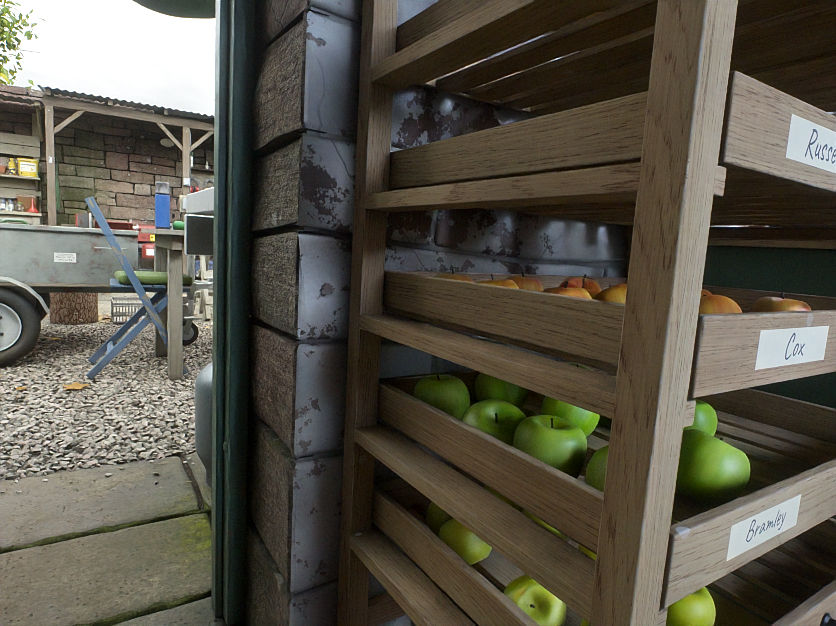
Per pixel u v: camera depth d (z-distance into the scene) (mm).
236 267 904
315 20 694
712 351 382
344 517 798
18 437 1810
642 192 365
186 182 6316
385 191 732
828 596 600
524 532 503
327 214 738
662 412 362
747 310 879
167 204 2980
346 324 782
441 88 780
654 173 357
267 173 866
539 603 569
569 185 419
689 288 358
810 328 466
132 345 3376
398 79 679
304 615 812
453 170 613
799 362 464
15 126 6127
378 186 725
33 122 6174
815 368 485
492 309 560
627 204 664
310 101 707
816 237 796
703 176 348
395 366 838
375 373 765
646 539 375
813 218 704
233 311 912
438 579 658
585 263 1058
